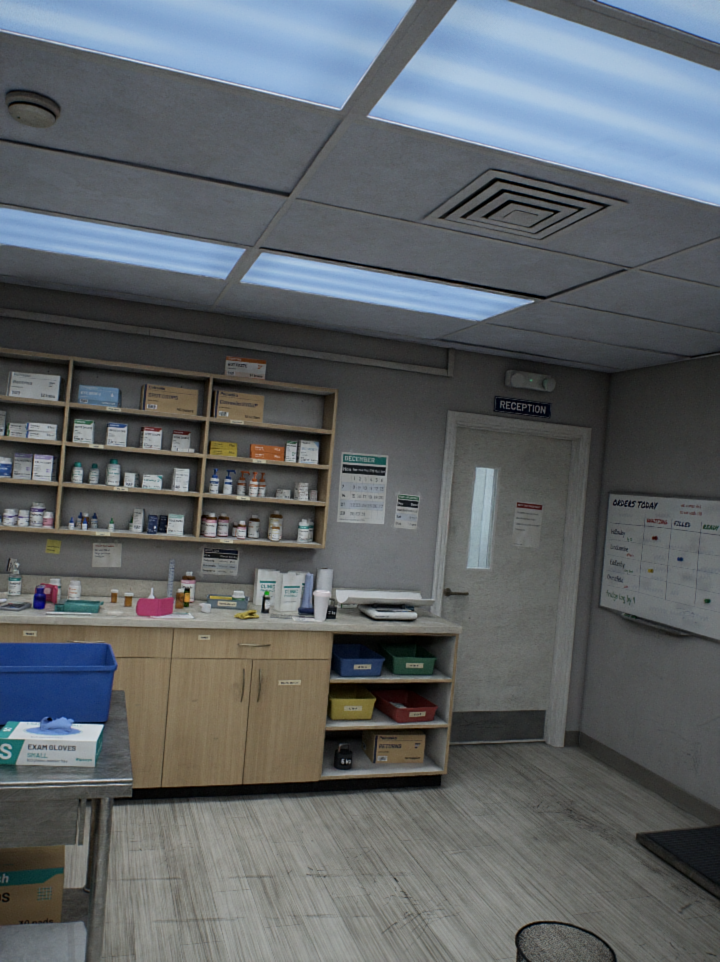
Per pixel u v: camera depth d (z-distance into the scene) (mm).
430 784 4241
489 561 5012
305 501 4294
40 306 4032
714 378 4267
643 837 3677
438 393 4774
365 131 1928
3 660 2326
